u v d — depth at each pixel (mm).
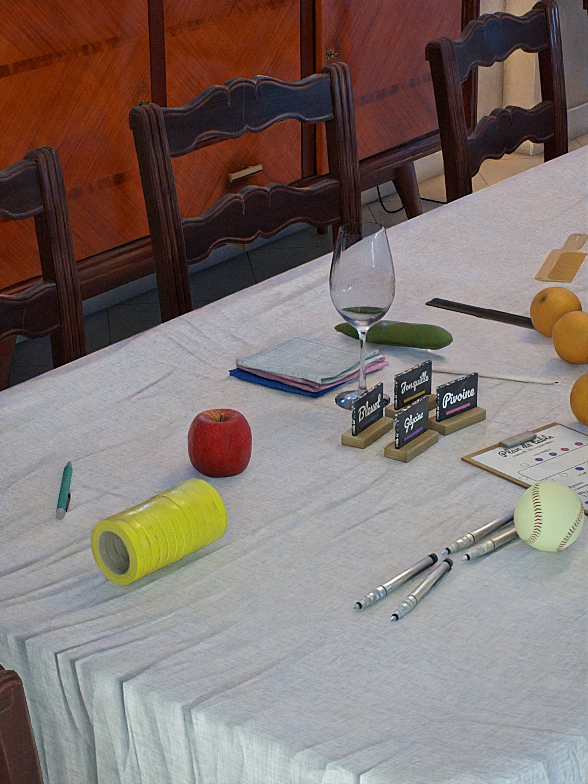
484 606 1947
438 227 3040
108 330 4849
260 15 4520
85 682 1812
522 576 2005
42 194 2848
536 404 2427
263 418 2396
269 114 3263
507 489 2200
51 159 2847
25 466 2266
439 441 2326
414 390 2397
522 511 2031
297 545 2077
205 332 2626
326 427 2368
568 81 6387
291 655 1860
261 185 4671
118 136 4232
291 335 2650
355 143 3365
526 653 1854
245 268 5280
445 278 2869
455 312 2738
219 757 1731
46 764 1924
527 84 6234
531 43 3793
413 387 2393
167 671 1806
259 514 2148
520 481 2209
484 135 3675
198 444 2217
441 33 5124
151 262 4486
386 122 5000
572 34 6337
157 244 3136
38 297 2867
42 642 1847
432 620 1921
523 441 2303
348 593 1976
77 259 4219
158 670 1806
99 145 4191
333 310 2736
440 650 1867
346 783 1640
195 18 4343
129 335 4814
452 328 2679
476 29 3635
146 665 1815
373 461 2274
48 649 1833
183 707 1735
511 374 2521
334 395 2461
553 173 3305
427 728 1717
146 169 3097
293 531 2108
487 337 2646
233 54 4476
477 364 2555
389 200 5851
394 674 1825
